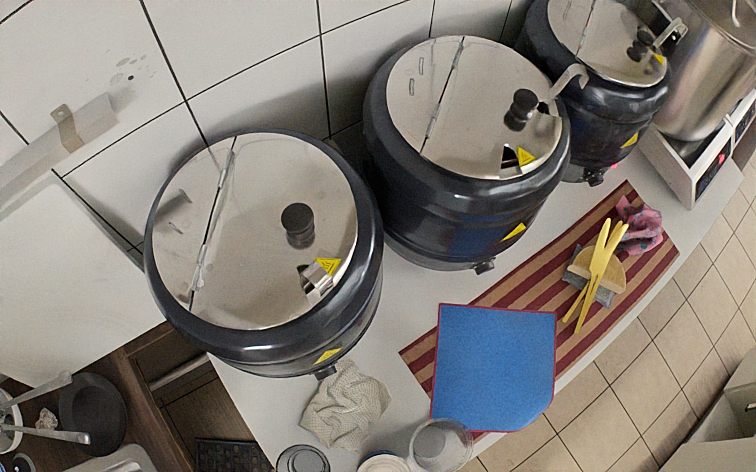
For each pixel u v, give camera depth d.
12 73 0.348
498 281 0.864
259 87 0.615
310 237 0.523
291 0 0.516
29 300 0.581
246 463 1.488
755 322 1.631
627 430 1.489
